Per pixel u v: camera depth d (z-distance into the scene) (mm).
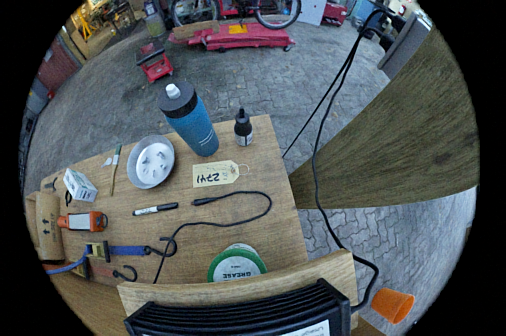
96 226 270
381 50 2015
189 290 111
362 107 1427
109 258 248
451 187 59
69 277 180
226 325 74
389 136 133
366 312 747
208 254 292
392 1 1372
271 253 294
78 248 263
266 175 351
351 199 222
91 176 344
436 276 667
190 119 219
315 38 1892
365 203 189
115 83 1591
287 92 1453
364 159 182
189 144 294
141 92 1487
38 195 191
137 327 57
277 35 1586
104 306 140
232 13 1964
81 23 2524
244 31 1609
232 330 68
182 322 73
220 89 1462
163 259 256
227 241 302
